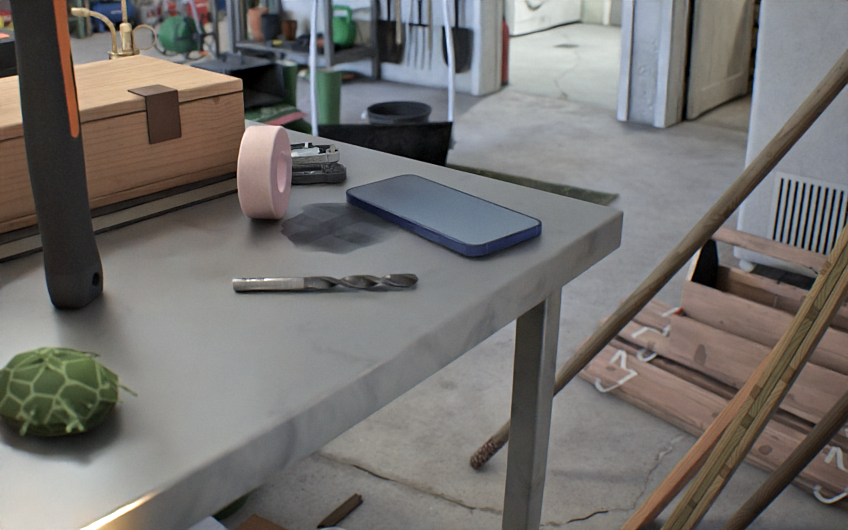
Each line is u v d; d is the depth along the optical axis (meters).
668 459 1.662
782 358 0.963
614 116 4.393
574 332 2.207
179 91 0.632
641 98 4.213
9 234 0.562
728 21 4.425
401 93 5.046
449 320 0.463
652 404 1.823
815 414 1.637
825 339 1.629
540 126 4.233
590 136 4.034
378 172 0.718
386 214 0.605
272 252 0.560
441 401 1.924
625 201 3.152
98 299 0.497
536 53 6.251
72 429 0.360
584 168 3.557
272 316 0.472
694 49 4.153
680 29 4.055
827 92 0.978
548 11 7.298
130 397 0.394
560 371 1.440
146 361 0.426
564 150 3.819
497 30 4.900
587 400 1.896
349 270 0.529
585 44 6.609
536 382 0.651
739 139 3.917
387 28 5.244
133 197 0.626
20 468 0.339
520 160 3.693
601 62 5.863
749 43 4.697
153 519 0.329
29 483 0.330
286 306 0.483
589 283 2.489
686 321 1.858
